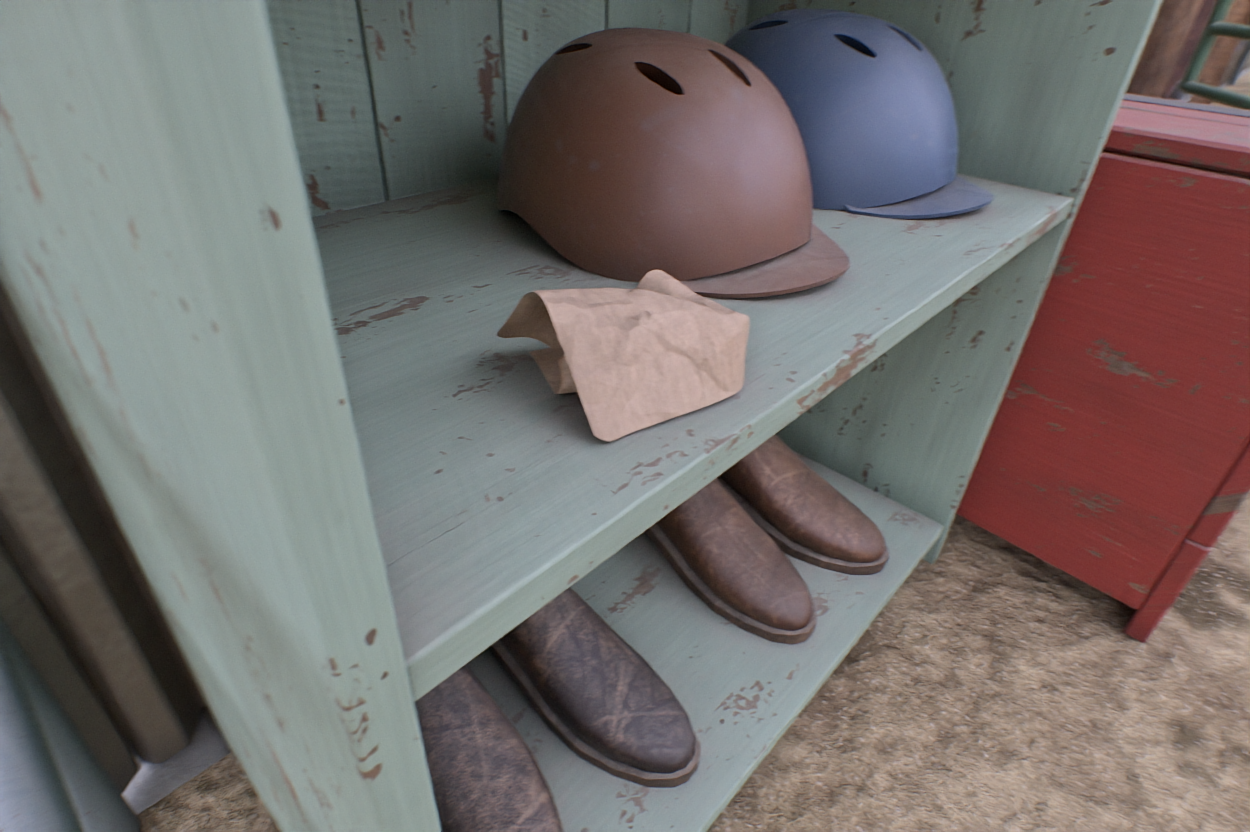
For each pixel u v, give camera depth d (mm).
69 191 175
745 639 743
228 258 121
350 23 503
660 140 424
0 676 426
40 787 372
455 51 572
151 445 249
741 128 429
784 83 593
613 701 614
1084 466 821
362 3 504
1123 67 609
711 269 445
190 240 120
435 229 525
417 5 534
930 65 593
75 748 541
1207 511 744
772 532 857
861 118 576
